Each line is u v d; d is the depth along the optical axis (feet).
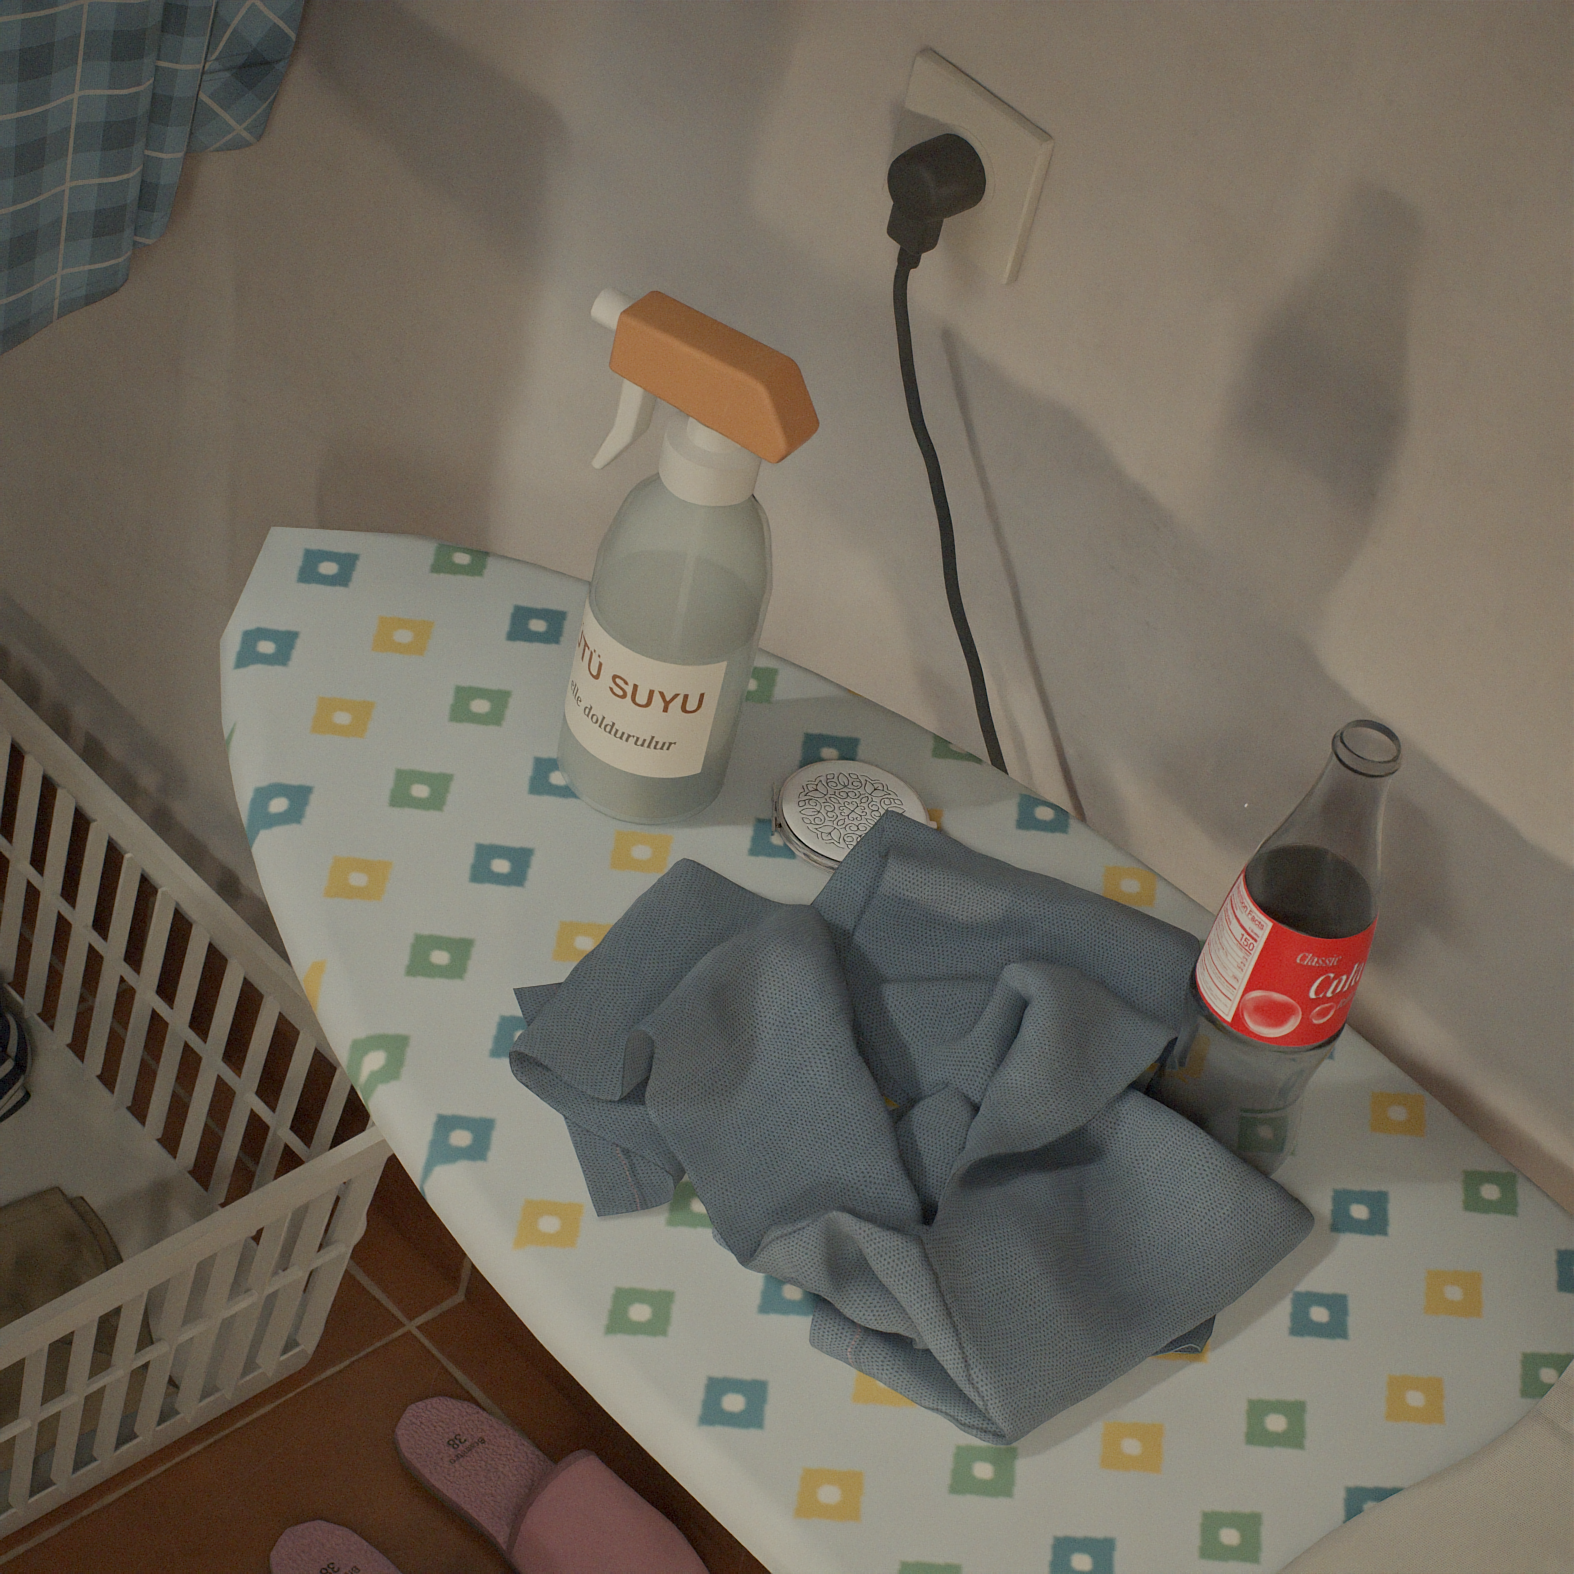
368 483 7.576
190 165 7.603
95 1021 8.425
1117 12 5.716
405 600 5.530
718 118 6.442
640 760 5.207
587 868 5.227
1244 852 6.214
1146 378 5.968
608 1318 4.707
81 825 8.879
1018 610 6.379
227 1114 8.688
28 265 6.745
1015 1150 4.862
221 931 7.991
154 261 7.825
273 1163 8.168
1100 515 6.157
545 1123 4.905
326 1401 8.190
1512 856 5.797
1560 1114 5.925
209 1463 8.025
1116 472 6.094
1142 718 6.266
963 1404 4.666
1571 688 5.588
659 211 6.641
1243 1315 4.880
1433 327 5.517
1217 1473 4.698
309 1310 8.077
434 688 5.416
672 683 5.113
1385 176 5.472
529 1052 4.907
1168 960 5.200
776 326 6.539
